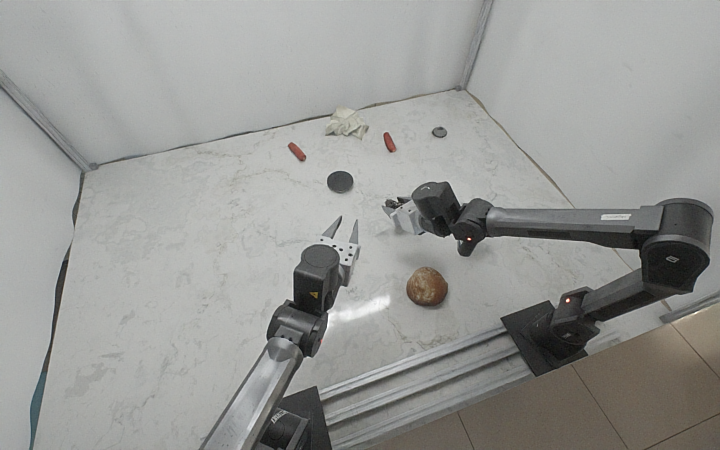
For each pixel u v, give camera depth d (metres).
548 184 1.047
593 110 0.869
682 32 0.646
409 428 0.666
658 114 0.718
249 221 0.968
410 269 0.874
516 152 1.133
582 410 1.416
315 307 0.486
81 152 1.059
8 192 0.764
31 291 0.766
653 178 0.769
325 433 0.640
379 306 0.815
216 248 0.915
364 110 1.274
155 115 1.044
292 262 0.888
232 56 0.981
